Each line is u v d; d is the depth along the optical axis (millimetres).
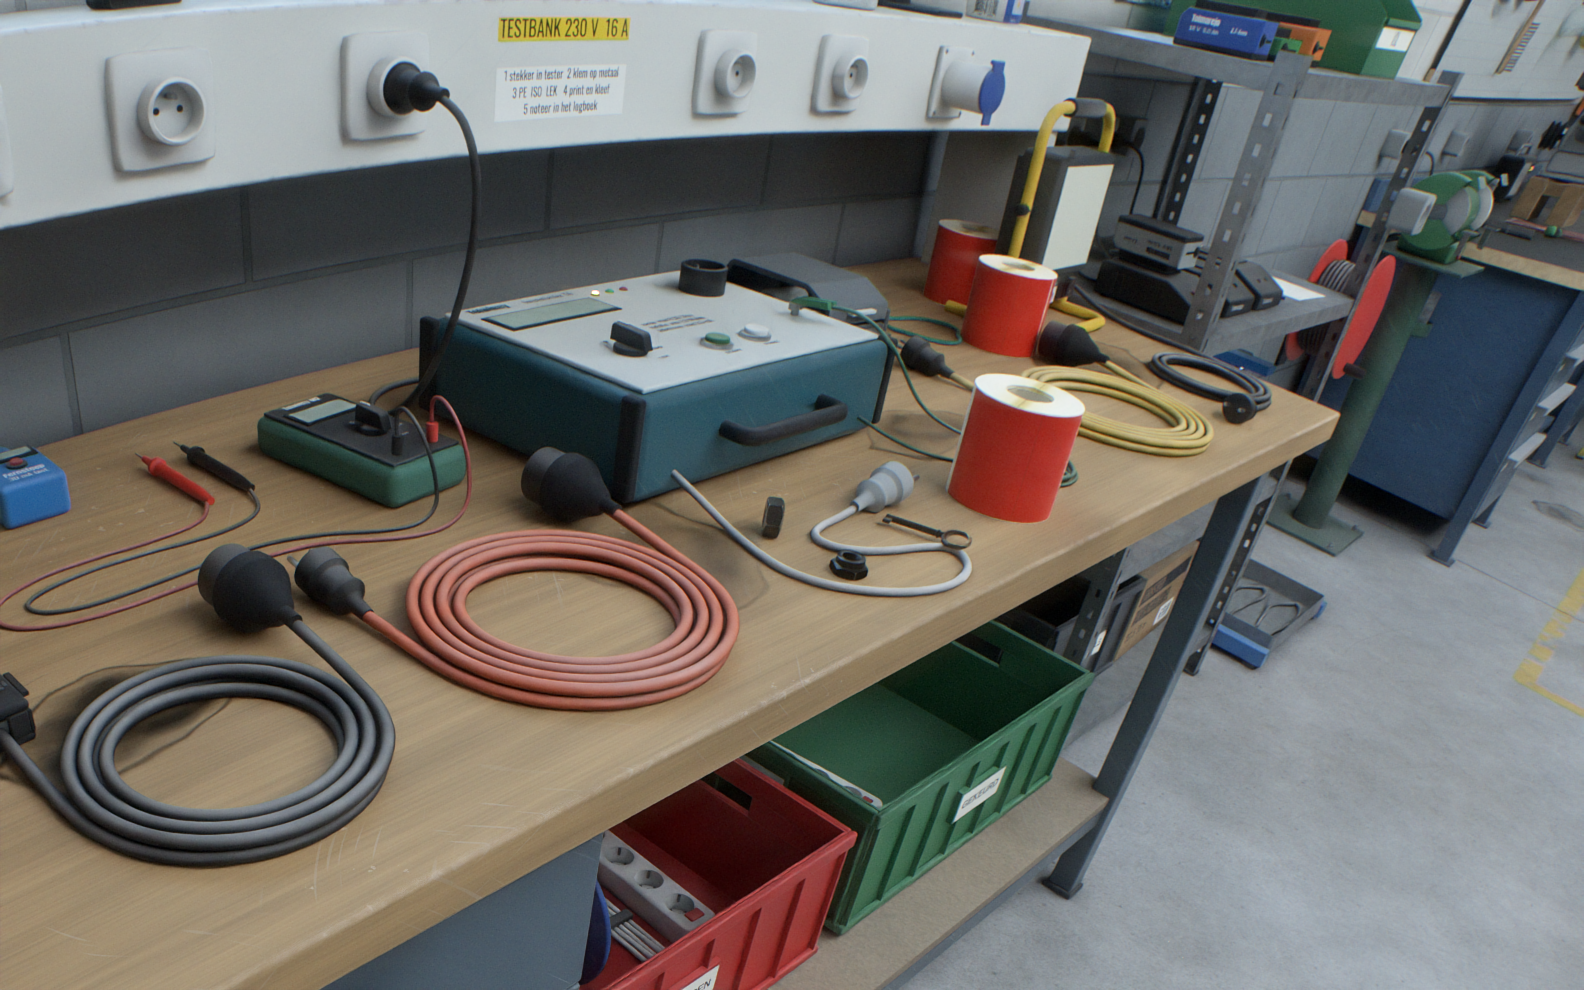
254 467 1013
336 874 645
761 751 1550
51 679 772
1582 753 2511
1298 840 2175
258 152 819
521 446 1019
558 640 819
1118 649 2343
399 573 880
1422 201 1744
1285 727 2466
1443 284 2917
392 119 858
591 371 931
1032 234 1370
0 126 685
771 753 1538
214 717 744
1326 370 2039
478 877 675
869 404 1091
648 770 728
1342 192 2775
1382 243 1861
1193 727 2435
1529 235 2954
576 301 1061
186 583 857
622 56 958
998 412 948
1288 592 2860
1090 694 2273
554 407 966
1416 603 3013
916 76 1202
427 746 728
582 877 822
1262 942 1962
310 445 977
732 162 1375
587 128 987
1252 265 1762
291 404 1020
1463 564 3266
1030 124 1389
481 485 996
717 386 940
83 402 1056
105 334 1027
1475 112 3166
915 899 1673
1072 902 2012
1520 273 2727
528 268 1288
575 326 1010
